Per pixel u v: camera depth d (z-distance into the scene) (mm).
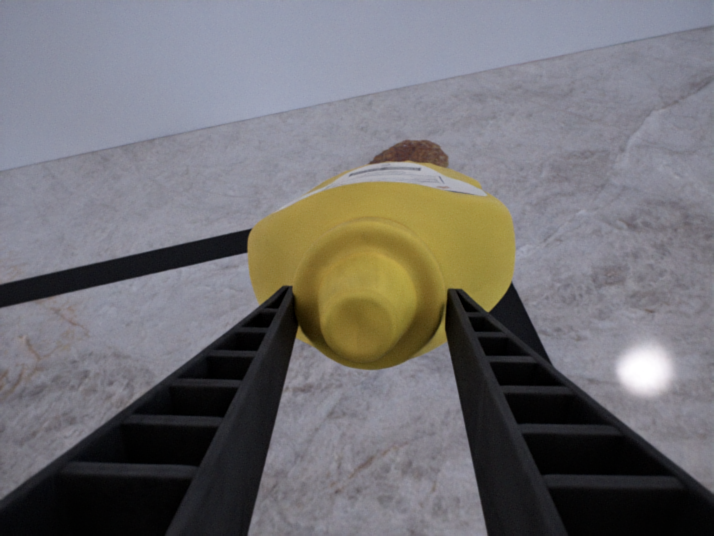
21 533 66
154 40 606
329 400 418
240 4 596
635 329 429
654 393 392
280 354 123
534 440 81
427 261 136
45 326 502
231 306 492
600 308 446
